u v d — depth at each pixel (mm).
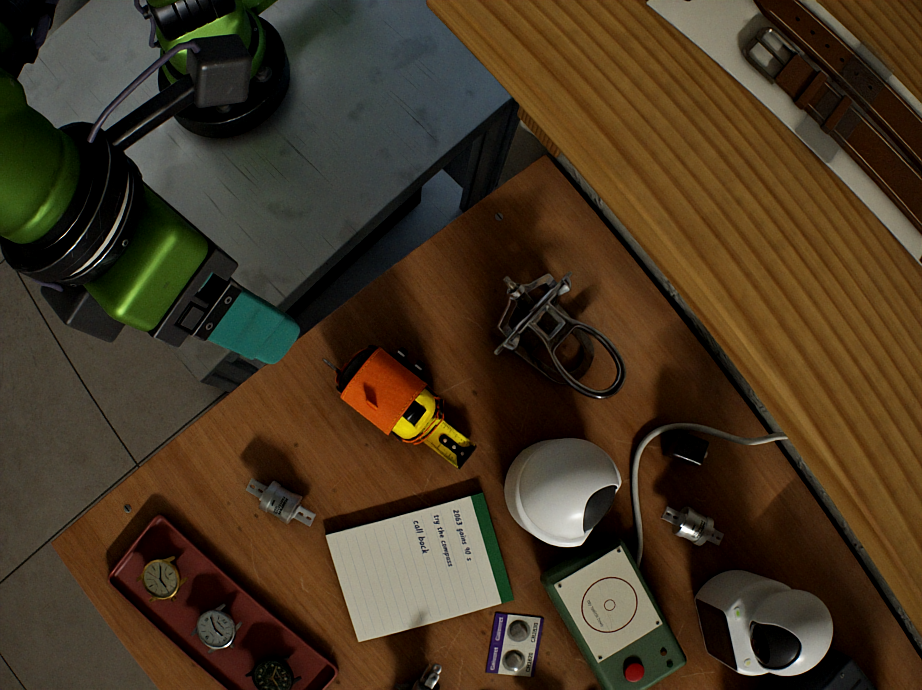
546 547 682
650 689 669
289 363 687
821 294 216
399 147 918
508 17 221
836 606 694
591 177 227
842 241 220
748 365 219
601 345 712
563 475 539
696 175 218
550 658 667
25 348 1505
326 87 922
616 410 704
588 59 221
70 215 266
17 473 1466
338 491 675
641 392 708
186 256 299
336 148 912
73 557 644
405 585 660
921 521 209
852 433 211
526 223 722
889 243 221
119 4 920
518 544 680
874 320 217
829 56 225
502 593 665
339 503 673
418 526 668
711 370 717
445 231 715
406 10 946
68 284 290
